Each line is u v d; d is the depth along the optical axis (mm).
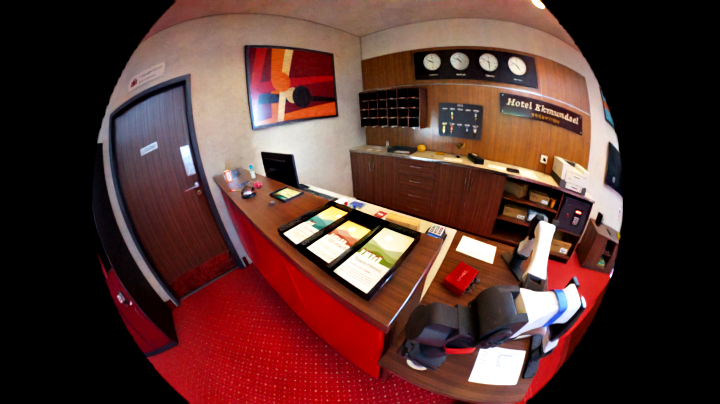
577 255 1084
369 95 2386
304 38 1625
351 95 2475
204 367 610
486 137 1794
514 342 335
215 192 1408
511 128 1543
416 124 2324
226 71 1159
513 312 144
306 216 643
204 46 866
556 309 117
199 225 1380
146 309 510
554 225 326
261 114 1576
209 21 741
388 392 685
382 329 286
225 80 1188
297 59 1662
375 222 581
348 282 372
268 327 1142
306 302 711
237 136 1461
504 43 1128
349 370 859
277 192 857
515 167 1611
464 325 183
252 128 1546
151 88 608
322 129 2244
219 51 1012
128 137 581
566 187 995
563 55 548
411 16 1512
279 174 1222
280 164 1158
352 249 462
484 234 1825
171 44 553
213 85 1117
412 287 344
